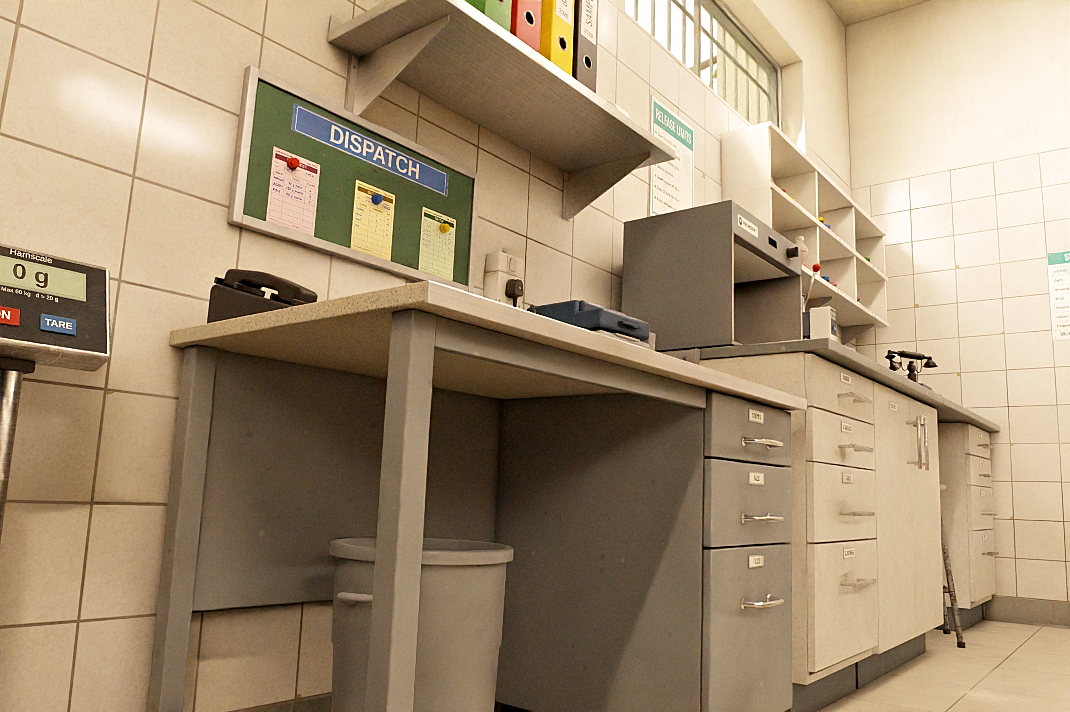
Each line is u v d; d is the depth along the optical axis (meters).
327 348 1.268
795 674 1.811
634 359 1.258
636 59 2.589
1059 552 3.482
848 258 3.663
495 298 1.895
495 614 1.244
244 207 1.419
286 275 1.497
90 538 1.191
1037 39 3.850
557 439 1.748
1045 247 3.699
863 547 2.115
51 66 1.192
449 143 1.870
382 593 0.914
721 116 3.073
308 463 1.444
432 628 1.165
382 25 1.540
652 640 1.530
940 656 2.708
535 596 1.721
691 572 1.501
